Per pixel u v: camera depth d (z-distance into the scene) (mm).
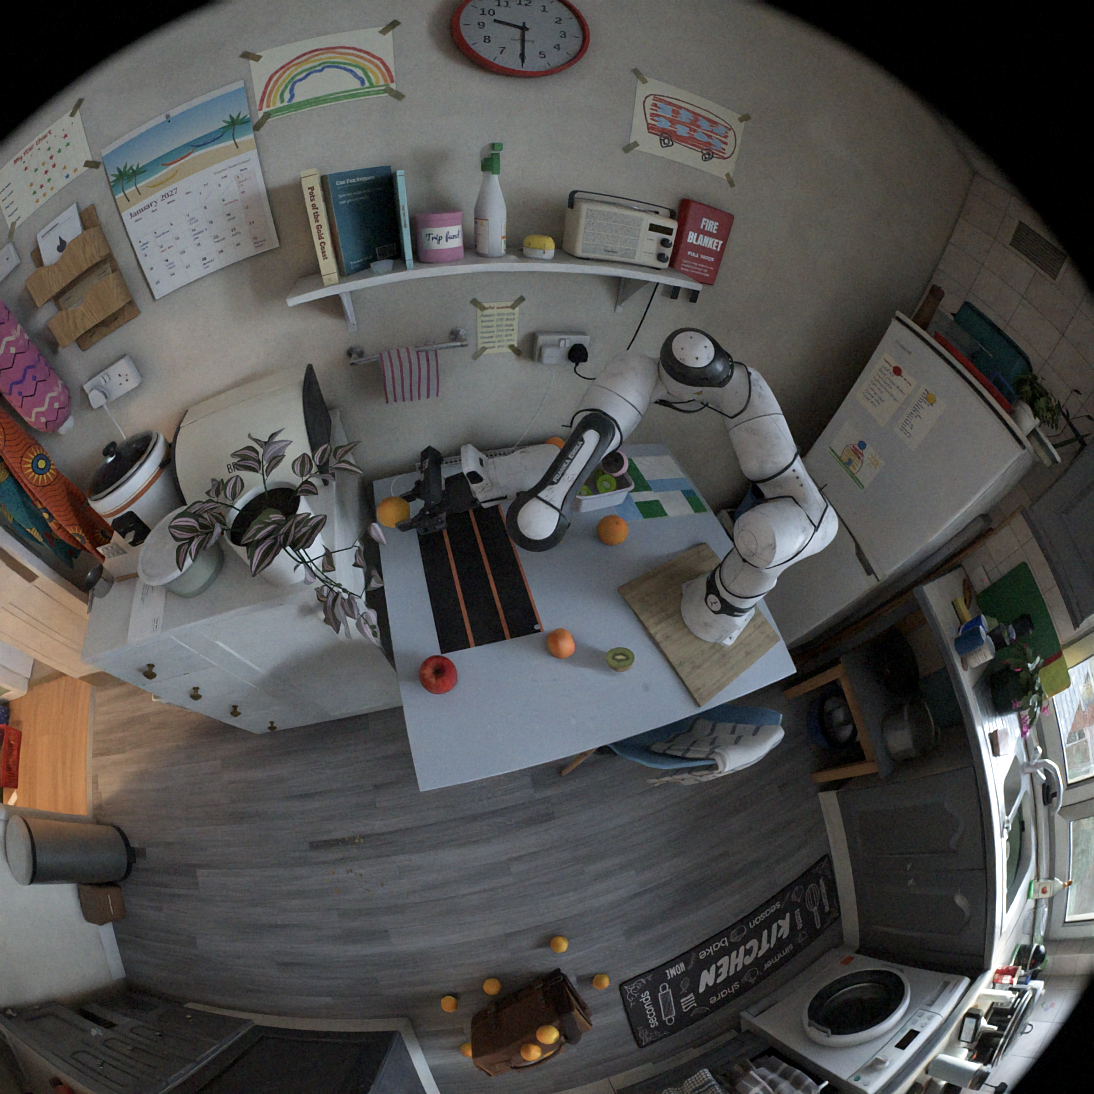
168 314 453
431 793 1362
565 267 505
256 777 1359
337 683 1083
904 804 787
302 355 698
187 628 605
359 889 1199
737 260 570
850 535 945
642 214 419
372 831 1296
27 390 308
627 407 547
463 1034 944
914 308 502
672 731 994
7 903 434
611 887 1205
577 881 1221
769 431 454
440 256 480
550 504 569
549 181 417
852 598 997
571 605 843
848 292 565
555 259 515
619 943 1106
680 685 766
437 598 848
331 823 1301
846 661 1092
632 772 1388
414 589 859
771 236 472
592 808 1336
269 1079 480
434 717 741
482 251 495
